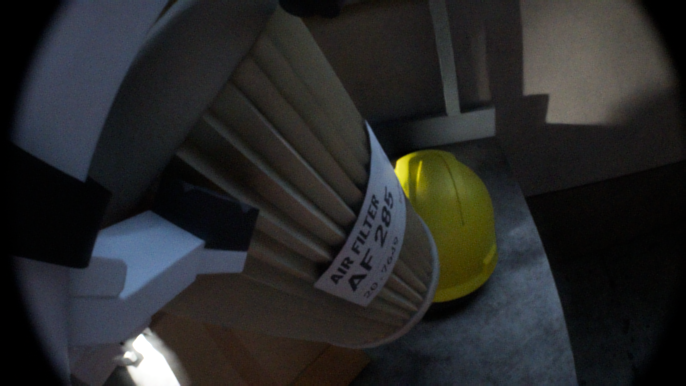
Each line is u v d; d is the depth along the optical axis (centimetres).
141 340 54.6
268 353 33.2
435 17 50.0
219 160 7.6
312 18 56.9
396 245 17.0
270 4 7.0
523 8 51.0
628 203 93.5
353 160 12.5
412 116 73.7
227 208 5.4
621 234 109.5
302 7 7.3
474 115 65.8
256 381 30.6
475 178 43.9
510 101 68.4
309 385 32.3
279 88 8.8
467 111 65.7
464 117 66.4
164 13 5.3
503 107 69.9
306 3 7.2
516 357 36.4
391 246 16.4
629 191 88.5
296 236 10.3
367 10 55.5
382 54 62.6
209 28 5.4
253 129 7.9
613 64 55.3
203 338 36.3
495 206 56.2
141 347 53.2
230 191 7.7
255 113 7.5
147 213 5.4
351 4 51.9
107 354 32.0
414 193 42.1
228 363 33.0
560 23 51.5
